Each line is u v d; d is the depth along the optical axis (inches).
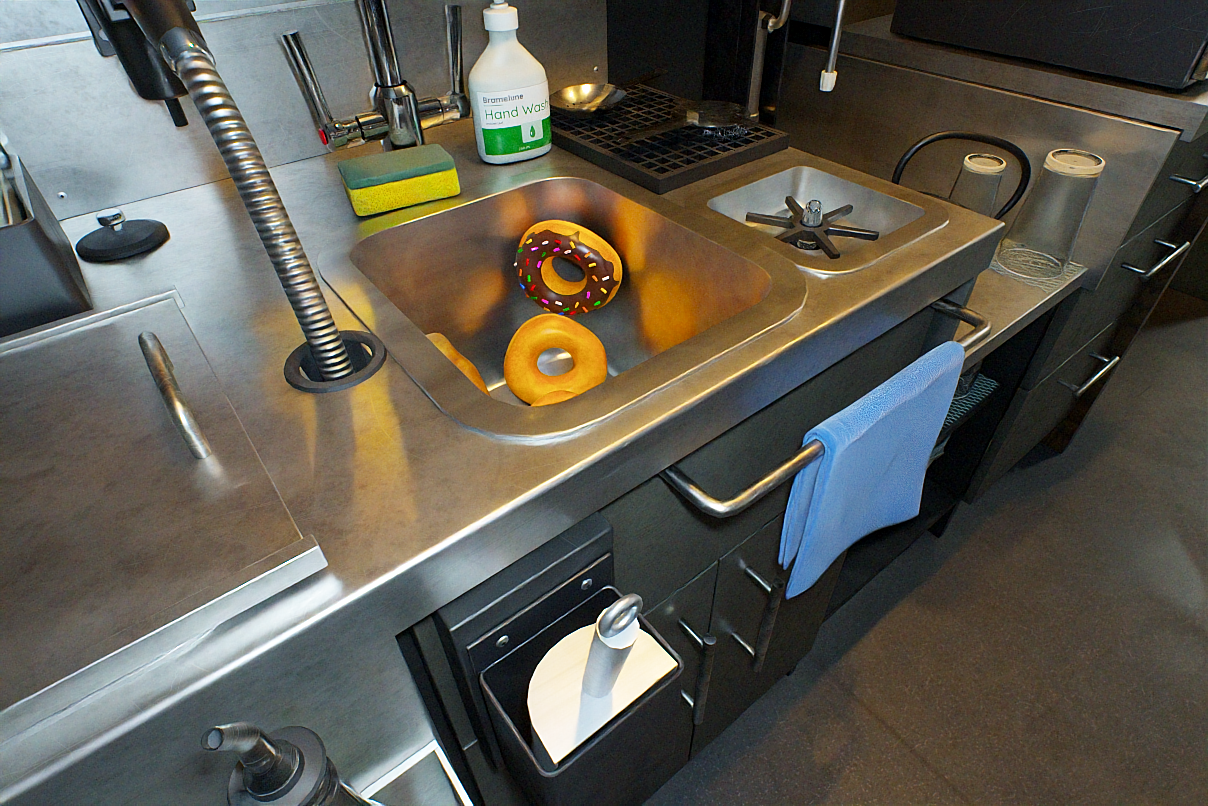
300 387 15.76
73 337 16.62
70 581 11.13
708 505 16.49
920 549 52.66
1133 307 50.78
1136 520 54.43
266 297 19.02
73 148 22.39
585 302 25.09
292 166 26.56
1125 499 56.13
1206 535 53.15
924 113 39.78
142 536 11.82
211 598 10.65
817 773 40.36
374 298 18.57
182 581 11.09
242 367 16.52
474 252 24.41
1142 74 32.09
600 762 14.52
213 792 11.83
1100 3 32.21
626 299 25.78
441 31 27.91
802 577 21.83
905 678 44.74
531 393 25.83
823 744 41.62
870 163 43.95
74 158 22.54
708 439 16.53
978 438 46.66
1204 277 78.02
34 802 9.49
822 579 34.56
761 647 27.93
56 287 17.07
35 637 10.35
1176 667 44.94
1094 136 33.54
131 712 10.02
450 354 23.96
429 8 27.15
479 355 26.84
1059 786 39.54
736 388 16.09
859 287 18.84
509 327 27.12
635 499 18.15
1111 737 41.60
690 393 15.45
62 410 14.49
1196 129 30.87
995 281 35.36
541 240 24.08
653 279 23.94
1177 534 53.28
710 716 34.63
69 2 19.43
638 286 24.82
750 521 24.20
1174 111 31.22
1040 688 44.04
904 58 40.05
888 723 42.52
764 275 19.45
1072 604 48.71
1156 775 39.89
